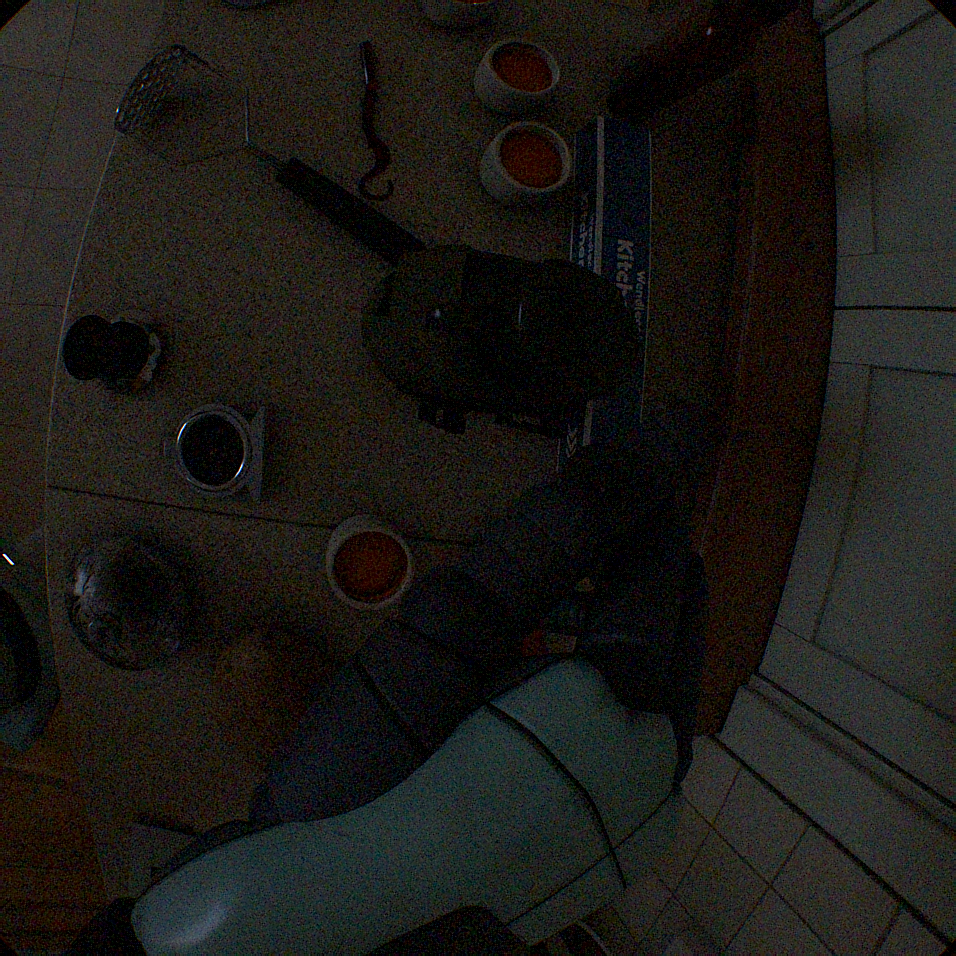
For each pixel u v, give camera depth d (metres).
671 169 0.456
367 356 0.416
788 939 0.320
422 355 0.272
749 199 0.415
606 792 0.078
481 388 0.277
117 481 0.376
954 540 0.307
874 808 0.291
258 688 0.342
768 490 0.452
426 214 0.408
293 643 0.377
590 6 0.403
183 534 0.399
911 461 0.359
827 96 0.413
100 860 0.410
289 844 0.071
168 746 0.418
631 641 0.093
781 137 0.403
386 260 0.399
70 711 0.385
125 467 0.377
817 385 0.451
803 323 0.436
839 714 0.377
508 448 0.459
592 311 0.228
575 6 0.400
